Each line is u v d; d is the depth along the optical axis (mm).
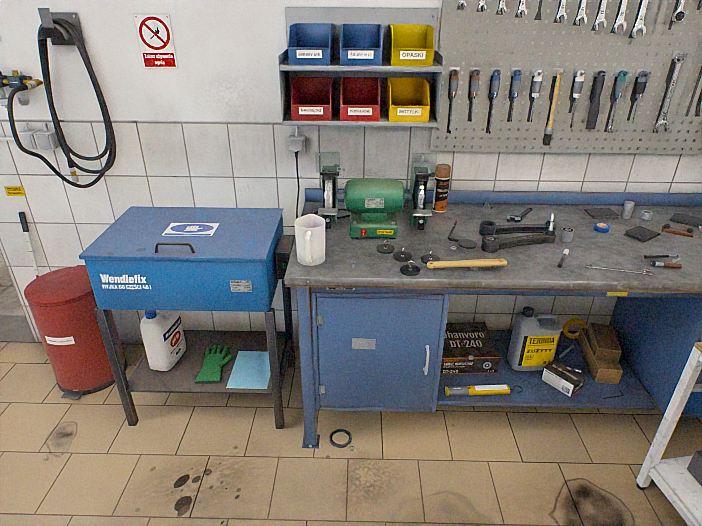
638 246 1921
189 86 2099
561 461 2105
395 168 2254
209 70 2067
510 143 2168
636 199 2263
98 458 2105
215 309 1933
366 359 1931
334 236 1982
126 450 2142
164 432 2229
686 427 2272
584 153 2203
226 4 1946
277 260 1971
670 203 2269
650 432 2245
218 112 2150
